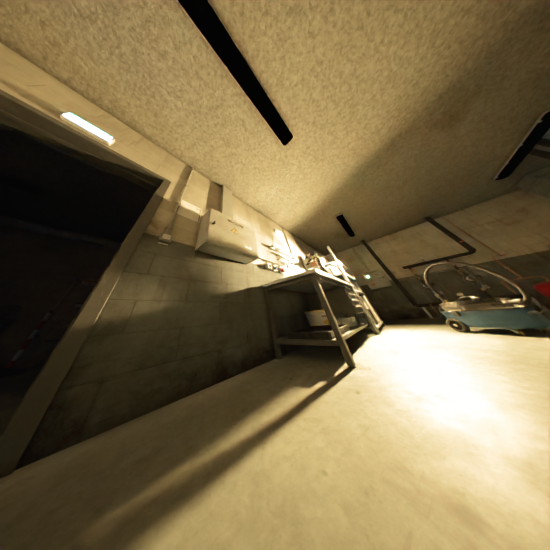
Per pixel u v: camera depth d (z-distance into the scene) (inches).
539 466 10.33
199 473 12.30
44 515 10.46
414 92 52.78
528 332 44.73
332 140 64.92
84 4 33.44
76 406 18.45
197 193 62.46
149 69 42.61
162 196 46.90
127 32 37.05
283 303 64.12
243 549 7.96
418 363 30.15
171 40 38.66
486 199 115.20
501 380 21.16
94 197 80.00
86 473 13.36
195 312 35.15
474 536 7.59
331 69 45.91
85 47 38.41
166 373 25.89
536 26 42.13
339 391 22.68
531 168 90.55
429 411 16.60
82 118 41.77
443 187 98.46
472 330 55.37
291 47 41.45
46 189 73.19
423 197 105.88
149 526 9.29
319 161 73.32
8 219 81.43
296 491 10.34
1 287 77.74
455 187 99.56
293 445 14.04
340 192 93.77
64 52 38.78
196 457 13.83
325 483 10.64
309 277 46.60
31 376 54.89
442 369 26.43
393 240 150.36
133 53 39.91
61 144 39.19
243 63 41.64
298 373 31.42
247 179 78.78
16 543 9.14
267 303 54.84
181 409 22.23
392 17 38.64
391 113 57.88
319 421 16.81
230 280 48.94
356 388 23.04
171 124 54.55
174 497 10.74
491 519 8.11
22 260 87.10
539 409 15.29
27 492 12.20
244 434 16.04
